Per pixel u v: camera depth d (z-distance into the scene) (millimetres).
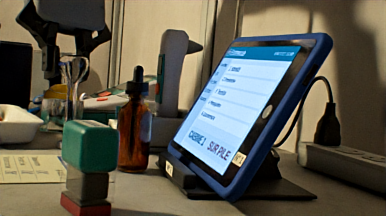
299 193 552
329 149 693
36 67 1726
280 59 536
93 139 416
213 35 1248
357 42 829
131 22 1779
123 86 1157
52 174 564
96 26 754
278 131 476
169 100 761
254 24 1094
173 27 1465
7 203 456
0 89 1106
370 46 804
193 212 470
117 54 1881
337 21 871
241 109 551
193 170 576
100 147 420
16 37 1755
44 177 548
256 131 492
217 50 1232
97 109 929
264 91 526
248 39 660
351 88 835
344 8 858
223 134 556
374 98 792
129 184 552
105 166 424
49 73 719
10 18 1742
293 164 751
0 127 702
